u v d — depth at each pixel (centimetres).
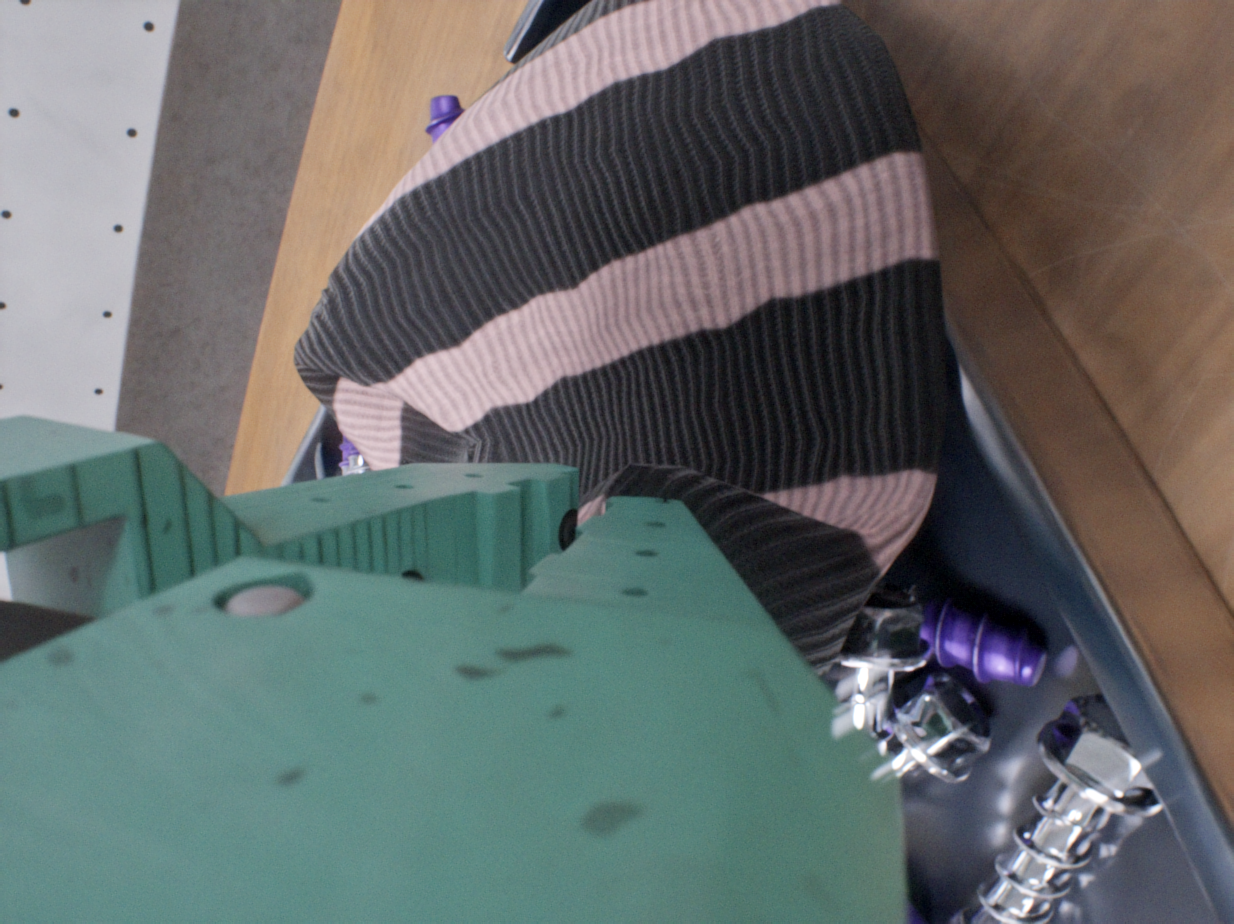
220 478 67.7
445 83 24.6
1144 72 9.6
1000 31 11.0
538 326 12.2
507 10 21.8
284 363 36.9
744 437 10.4
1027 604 9.6
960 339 8.7
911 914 10.2
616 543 7.3
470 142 11.9
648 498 9.1
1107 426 9.5
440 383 13.0
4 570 39.1
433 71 25.3
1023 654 9.1
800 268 9.8
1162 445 9.5
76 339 33.7
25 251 30.5
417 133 26.1
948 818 10.4
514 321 12.3
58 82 27.5
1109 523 8.2
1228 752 7.1
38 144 28.4
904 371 8.8
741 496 8.8
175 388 60.7
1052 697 9.4
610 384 11.8
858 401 9.3
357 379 13.1
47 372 34.0
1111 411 9.9
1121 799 7.7
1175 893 8.2
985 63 11.2
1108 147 9.9
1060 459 8.4
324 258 32.9
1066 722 8.3
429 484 9.0
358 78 30.6
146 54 28.2
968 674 10.2
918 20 12.1
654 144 10.7
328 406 14.4
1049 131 10.5
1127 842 8.6
